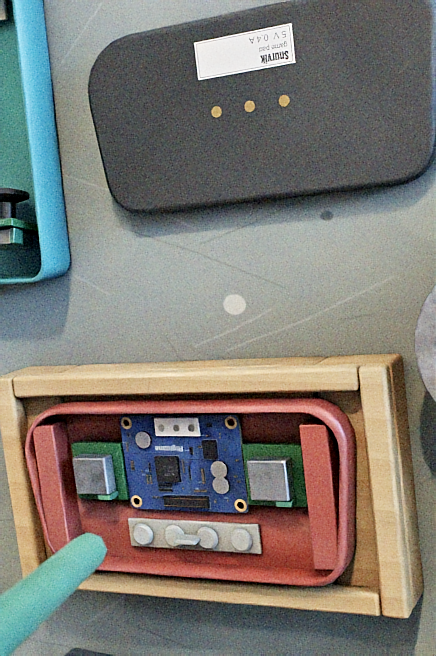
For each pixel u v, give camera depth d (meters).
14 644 0.079
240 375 0.359
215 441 0.372
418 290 0.351
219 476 0.372
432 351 0.324
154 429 0.383
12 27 0.405
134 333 0.407
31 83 0.387
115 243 0.403
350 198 0.356
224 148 0.365
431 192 0.343
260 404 0.353
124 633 0.437
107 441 0.397
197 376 0.367
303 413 0.357
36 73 0.390
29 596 0.085
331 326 0.368
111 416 0.394
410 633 0.376
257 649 0.407
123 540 0.403
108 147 0.387
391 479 0.341
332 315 0.367
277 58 0.349
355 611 0.355
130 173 0.384
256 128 0.358
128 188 0.386
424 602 0.371
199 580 0.384
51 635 0.456
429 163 0.335
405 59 0.330
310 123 0.348
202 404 0.364
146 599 0.428
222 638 0.414
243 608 0.407
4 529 0.457
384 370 0.335
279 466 0.353
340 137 0.344
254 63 0.354
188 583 0.386
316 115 0.347
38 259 0.419
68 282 0.417
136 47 0.373
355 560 0.361
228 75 0.359
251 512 0.374
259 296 0.379
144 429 0.385
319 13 0.340
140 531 0.392
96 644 0.445
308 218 0.364
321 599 0.361
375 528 0.347
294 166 0.354
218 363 0.381
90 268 0.411
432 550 0.366
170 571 0.381
